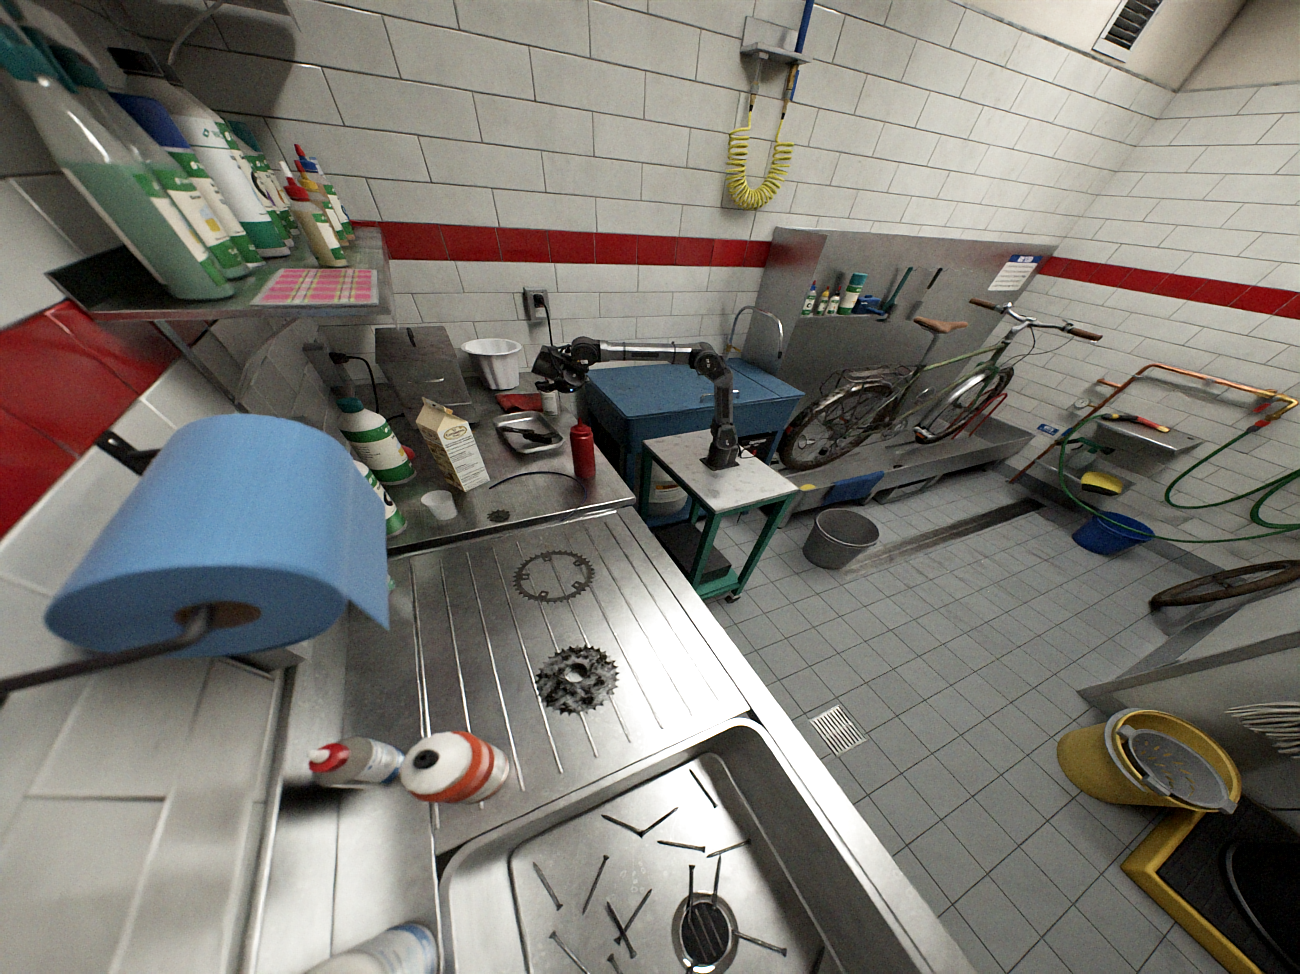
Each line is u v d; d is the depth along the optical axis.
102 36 0.620
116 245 0.483
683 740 0.574
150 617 0.259
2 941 0.211
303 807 0.427
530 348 1.501
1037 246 2.143
